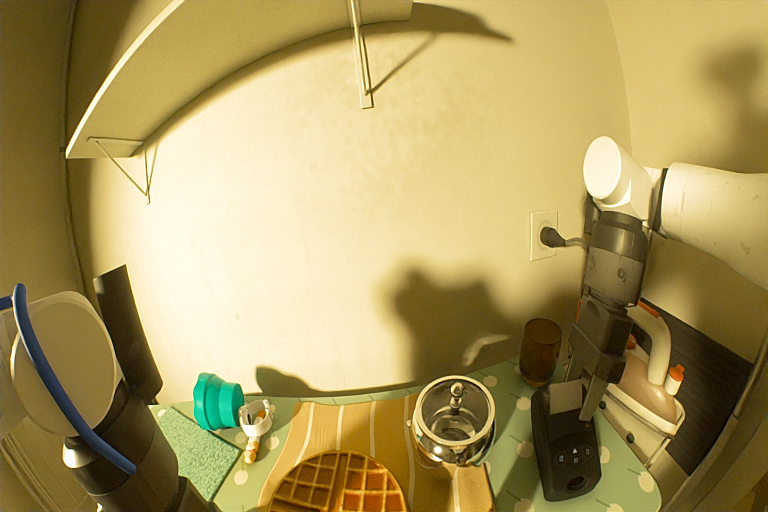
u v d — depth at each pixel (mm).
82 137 144
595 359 162
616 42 233
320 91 326
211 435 300
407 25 295
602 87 281
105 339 60
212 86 311
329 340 429
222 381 336
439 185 362
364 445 300
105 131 189
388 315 415
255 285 405
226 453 272
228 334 434
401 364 440
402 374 446
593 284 180
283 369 449
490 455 235
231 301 414
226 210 372
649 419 126
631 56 205
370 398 390
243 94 321
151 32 118
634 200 125
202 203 367
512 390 320
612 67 259
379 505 185
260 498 213
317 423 347
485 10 275
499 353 438
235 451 279
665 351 121
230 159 349
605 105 292
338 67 316
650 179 117
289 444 306
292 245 387
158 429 106
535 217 360
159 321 437
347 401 390
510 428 259
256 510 196
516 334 428
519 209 367
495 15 275
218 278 403
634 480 87
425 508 197
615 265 149
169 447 111
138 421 82
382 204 371
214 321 427
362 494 198
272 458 280
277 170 357
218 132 336
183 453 248
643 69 185
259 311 418
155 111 263
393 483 207
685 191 56
